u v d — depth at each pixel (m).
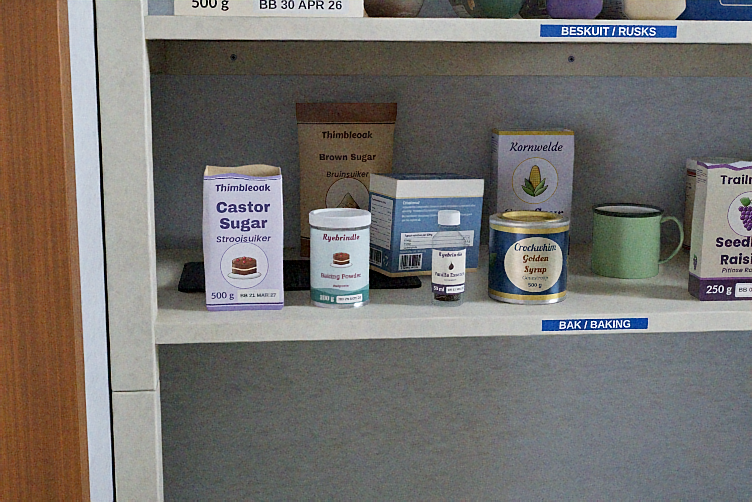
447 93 1.472
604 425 1.591
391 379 1.542
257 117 1.451
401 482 1.573
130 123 1.040
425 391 1.551
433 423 1.561
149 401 1.094
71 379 0.896
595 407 1.584
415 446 1.565
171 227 1.466
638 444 1.603
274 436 1.539
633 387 1.585
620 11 1.149
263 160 1.462
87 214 0.969
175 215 1.464
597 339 1.564
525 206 1.427
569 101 1.493
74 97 0.908
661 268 1.364
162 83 1.429
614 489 1.612
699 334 1.580
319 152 1.387
